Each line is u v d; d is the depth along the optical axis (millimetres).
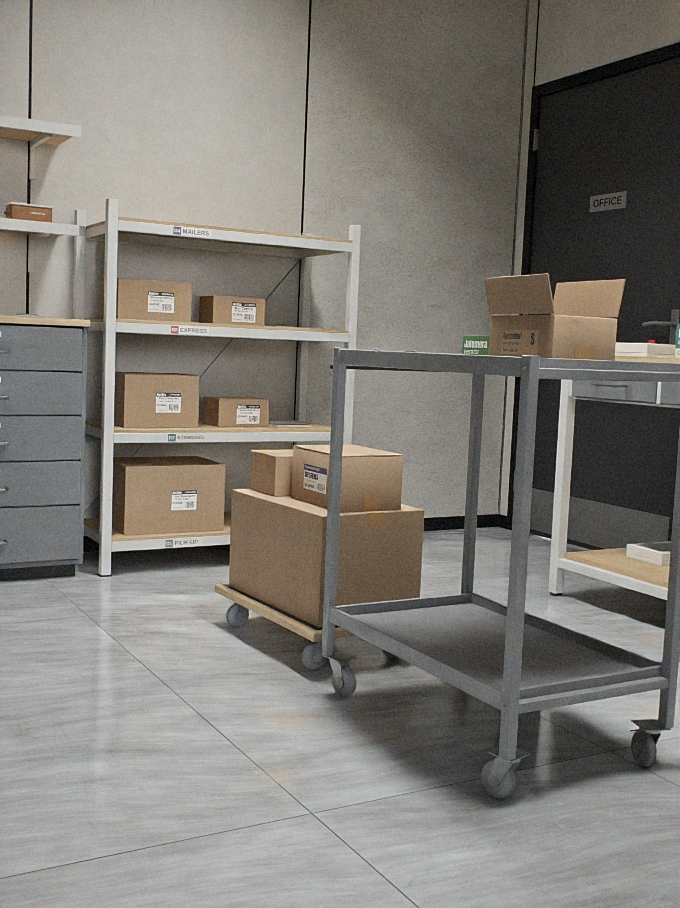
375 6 4580
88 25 3986
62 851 1745
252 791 2010
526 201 4991
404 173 4743
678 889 1703
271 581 2943
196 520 3962
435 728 2386
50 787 1991
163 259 4229
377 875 1708
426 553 4450
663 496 4272
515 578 1929
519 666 1951
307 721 2397
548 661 2268
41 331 3567
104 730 2291
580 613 3516
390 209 4727
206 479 3964
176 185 4223
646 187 4334
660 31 4255
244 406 4087
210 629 3133
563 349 2043
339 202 4596
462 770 2153
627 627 3357
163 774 2072
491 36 4897
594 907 1637
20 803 1917
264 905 1603
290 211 4484
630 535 4435
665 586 3323
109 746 2203
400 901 1631
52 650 2859
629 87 4411
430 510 5014
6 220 3610
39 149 3945
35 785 1997
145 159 4149
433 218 4846
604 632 3284
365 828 1874
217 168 4301
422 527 2894
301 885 1667
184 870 1699
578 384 3621
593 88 4601
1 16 3829
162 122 4167
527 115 4992
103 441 3716
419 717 2454
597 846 1842
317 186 4535
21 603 3346
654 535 4316
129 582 3696
